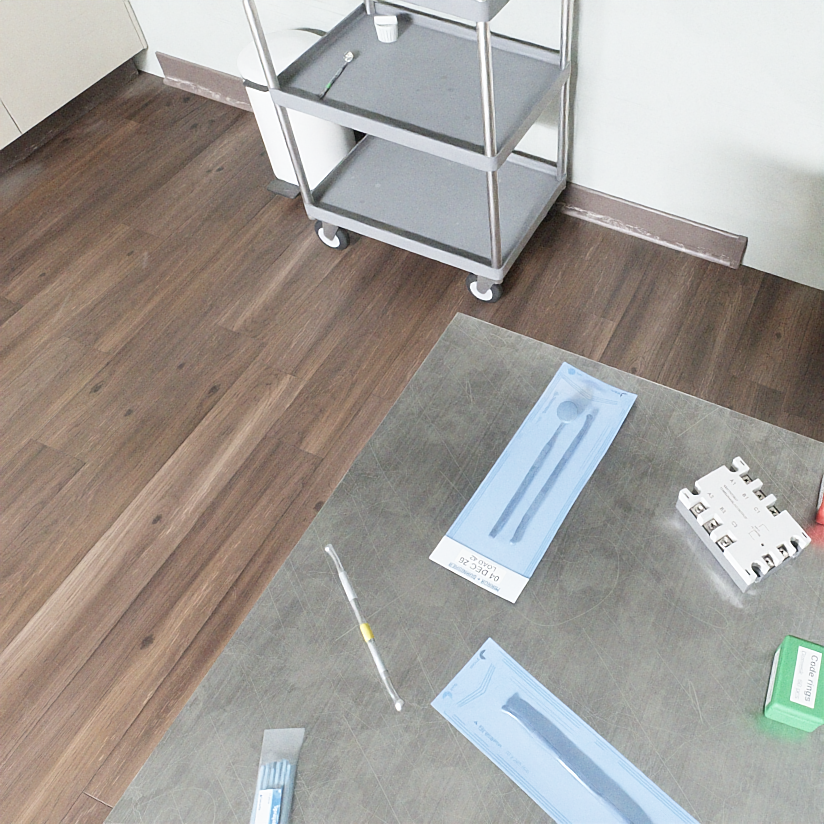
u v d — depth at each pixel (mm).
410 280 2087
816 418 1900
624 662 684
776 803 626
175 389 1843
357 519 748
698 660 689
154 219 2165
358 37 1895
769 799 627
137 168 2282
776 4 1626
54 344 1898
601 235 2231
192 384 1853
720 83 1807
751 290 2138
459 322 898
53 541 1608
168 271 2057
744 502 746
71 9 2180
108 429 1769
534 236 2213
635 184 2125
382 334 1975
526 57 1886
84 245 2093
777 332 2055
